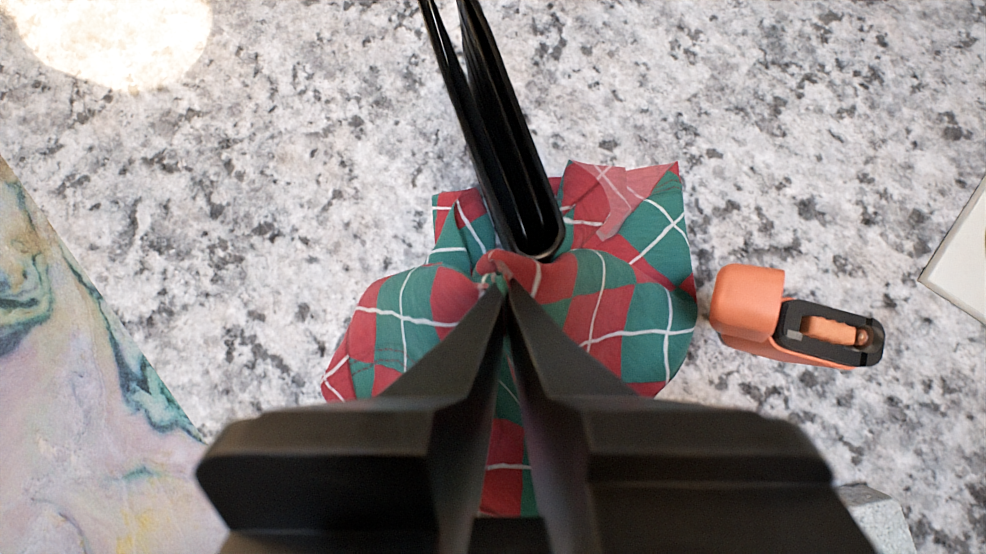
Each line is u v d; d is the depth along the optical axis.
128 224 0.242
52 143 0.252
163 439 0.222
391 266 0.234
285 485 0.051
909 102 0.241
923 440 0.211
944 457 0.210
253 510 0.054
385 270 0.233
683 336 0.205
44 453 0.223
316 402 0.223
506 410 0.200
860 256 0.227
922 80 0.243
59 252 0.241
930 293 0.223
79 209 0.245
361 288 0.232
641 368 0.201
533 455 0.094
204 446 0.221
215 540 0.213
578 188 0.196
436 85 0.251
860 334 0.162
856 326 0.169
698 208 0.234
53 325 0.234
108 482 0.220
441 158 0.244
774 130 0.241
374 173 0.243
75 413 0.226
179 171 0.247
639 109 0.245
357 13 0.261
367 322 0.197
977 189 0.230
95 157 0.250
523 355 0.095
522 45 0.254
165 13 0.265
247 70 0.257
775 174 0.236
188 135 0.250
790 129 0.241
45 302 0.236
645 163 0.240
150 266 0.238
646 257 0.222
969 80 0.242
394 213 0.239
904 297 0.223
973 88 0.242
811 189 0.234
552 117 0.246
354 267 0.234
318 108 0.251
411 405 0.057
